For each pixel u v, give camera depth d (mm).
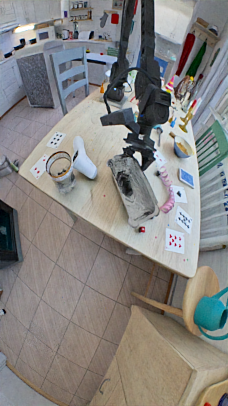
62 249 948
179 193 379
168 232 322
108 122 256
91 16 1172
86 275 895
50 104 1626
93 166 331
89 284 871
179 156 437
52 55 433
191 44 922
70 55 546
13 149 1301
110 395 317
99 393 387
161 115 217
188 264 291
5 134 1416
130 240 306
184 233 327
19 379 413
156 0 1046
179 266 288
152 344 354
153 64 197
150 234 316
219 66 753
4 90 1332
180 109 697
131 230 316
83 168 309
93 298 832
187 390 108
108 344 694
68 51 512
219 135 487
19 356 525
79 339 690
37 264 871
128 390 269
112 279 902
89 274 902
